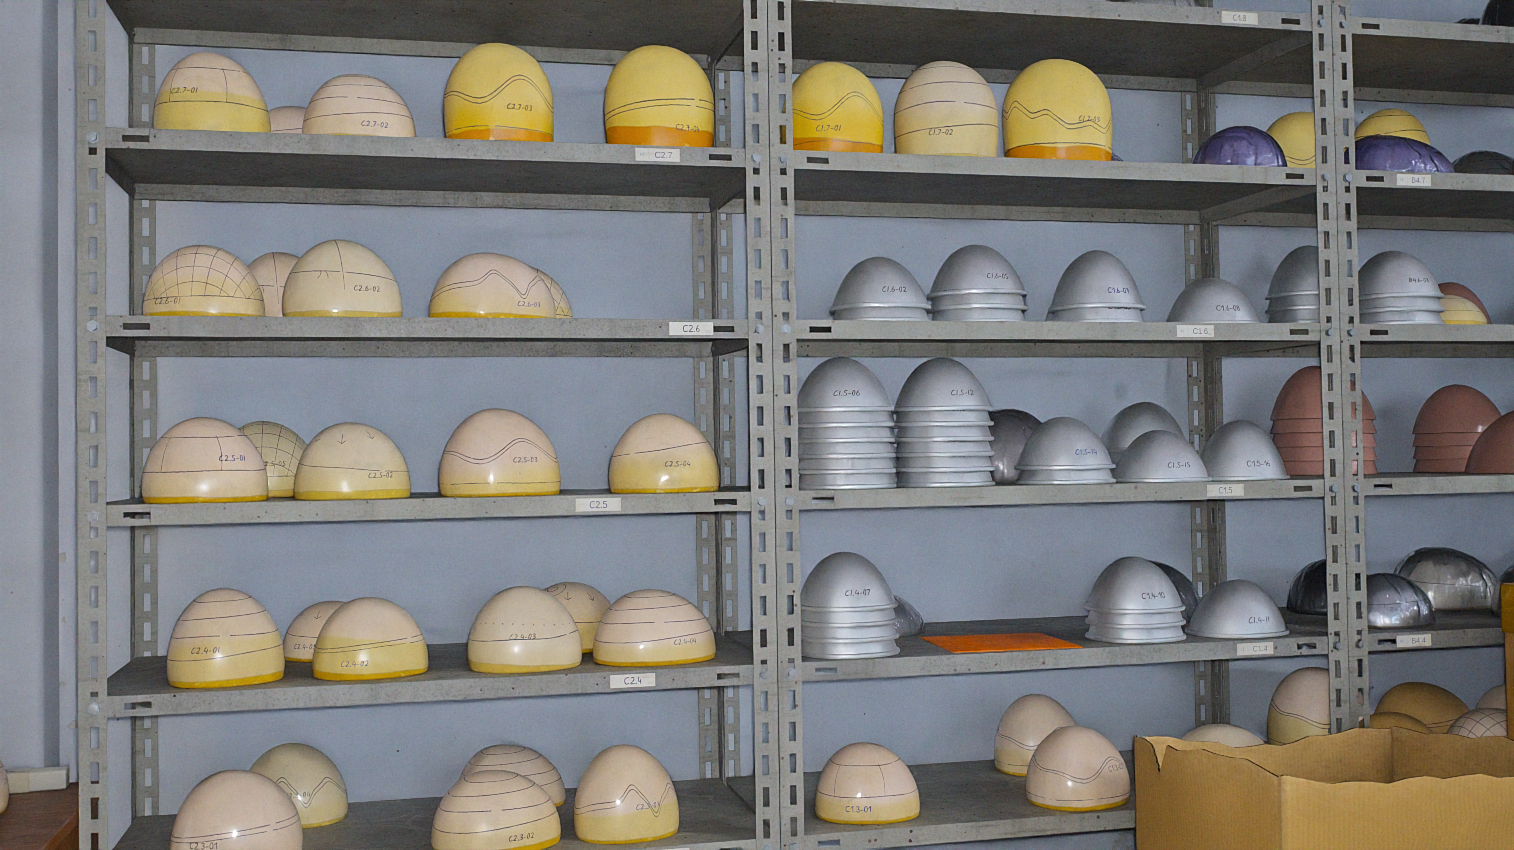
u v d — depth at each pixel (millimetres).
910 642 2556
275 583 2678
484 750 2546
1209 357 2984
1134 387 3086
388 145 2208
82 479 2093
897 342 2850
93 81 2632
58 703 2581
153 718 2523
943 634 2660
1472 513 3268
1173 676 3087
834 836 2336
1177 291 3116
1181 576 2807
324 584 2698
